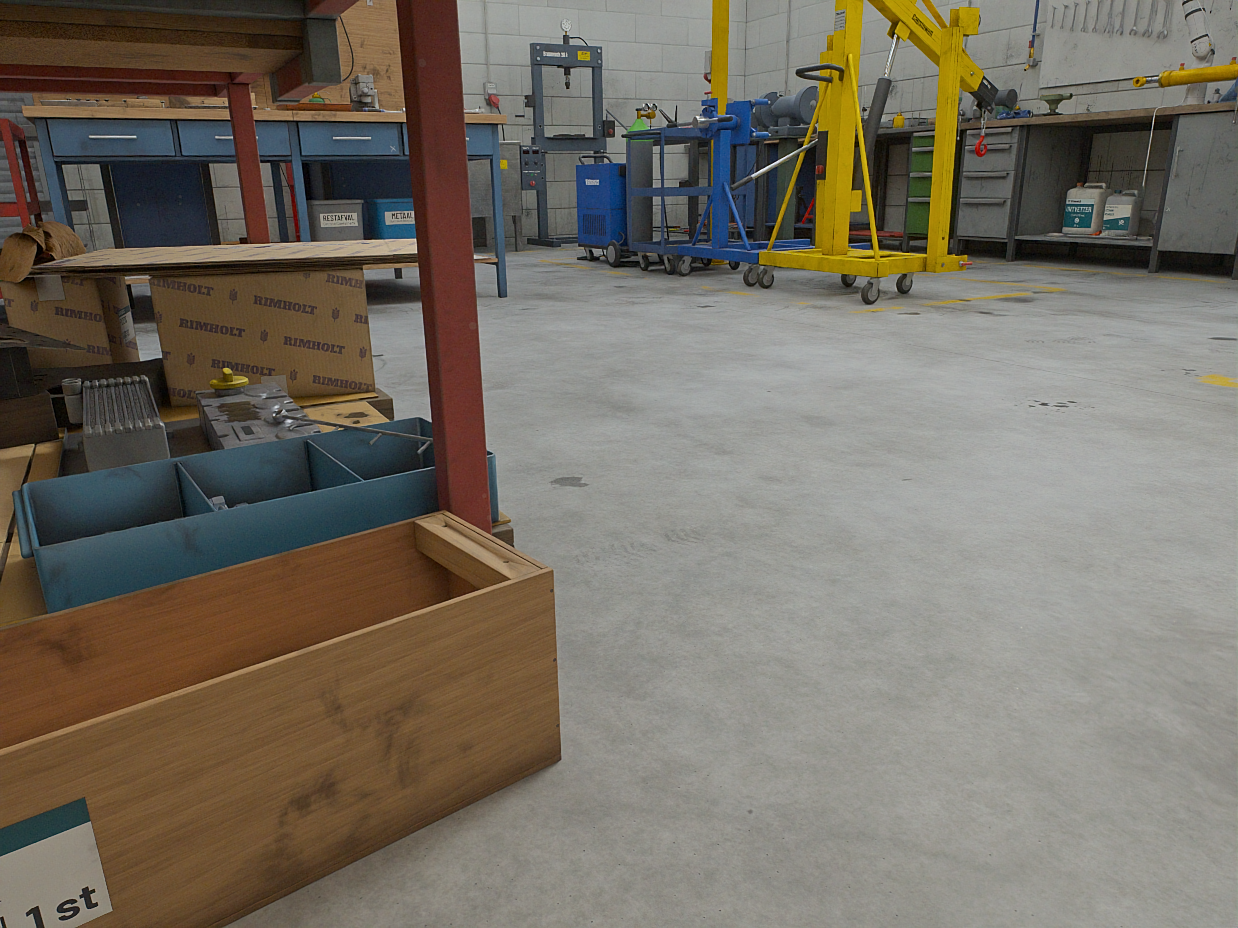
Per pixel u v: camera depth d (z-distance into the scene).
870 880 0.747
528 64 8.054
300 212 4.008
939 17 4.324
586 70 8.328
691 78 8.865
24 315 1.841
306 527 0.994
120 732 0.625
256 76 2.006
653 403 2.355
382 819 0.785
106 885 0.644
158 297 1.707
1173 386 2.437
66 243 2.024
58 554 0.858
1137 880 0.742
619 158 8.725
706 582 1.305
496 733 0.846
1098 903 0.720
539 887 0.746
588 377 2.682
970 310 3.861
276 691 0.693
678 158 9.034
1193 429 2.029
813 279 5.138
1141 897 0.725
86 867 0.632
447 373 0.976
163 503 1.128
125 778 0.635
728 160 4.935
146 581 0.911
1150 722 0.954
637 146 5.825
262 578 0.879
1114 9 5.749
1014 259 6.110
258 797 0.704
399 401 2.428
